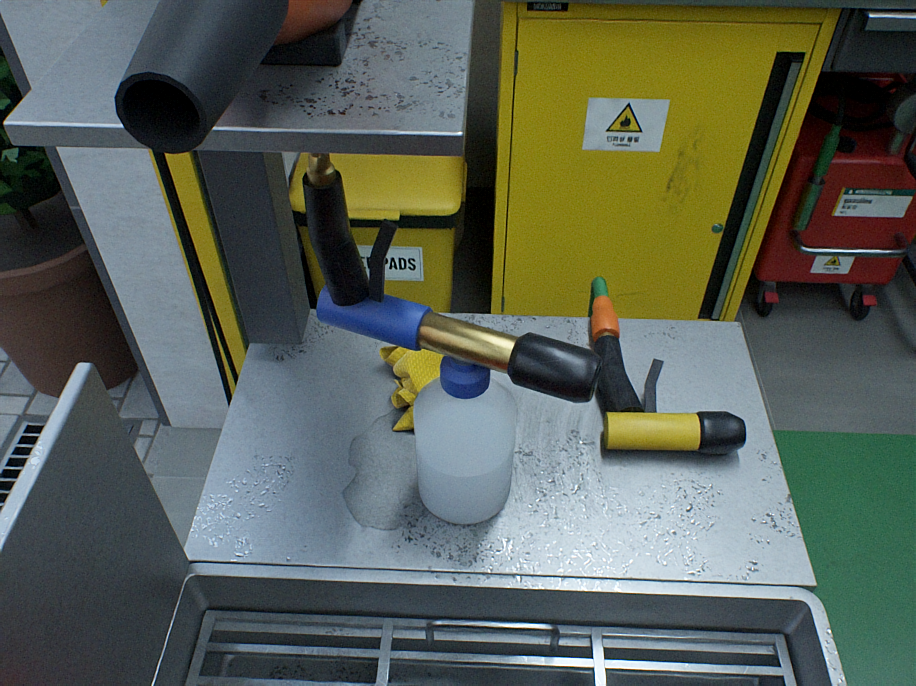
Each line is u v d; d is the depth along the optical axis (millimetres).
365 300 622
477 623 677
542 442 792
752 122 1491
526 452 783
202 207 1336
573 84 1452
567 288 1807
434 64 472
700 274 1760
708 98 1460
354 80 458
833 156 1706
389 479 761
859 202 1772
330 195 554
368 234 1686
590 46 1400
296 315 860
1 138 1382
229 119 428
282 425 807
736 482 759
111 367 1816
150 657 618
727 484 757
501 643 722
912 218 1797
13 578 432
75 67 469
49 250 1622
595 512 735
